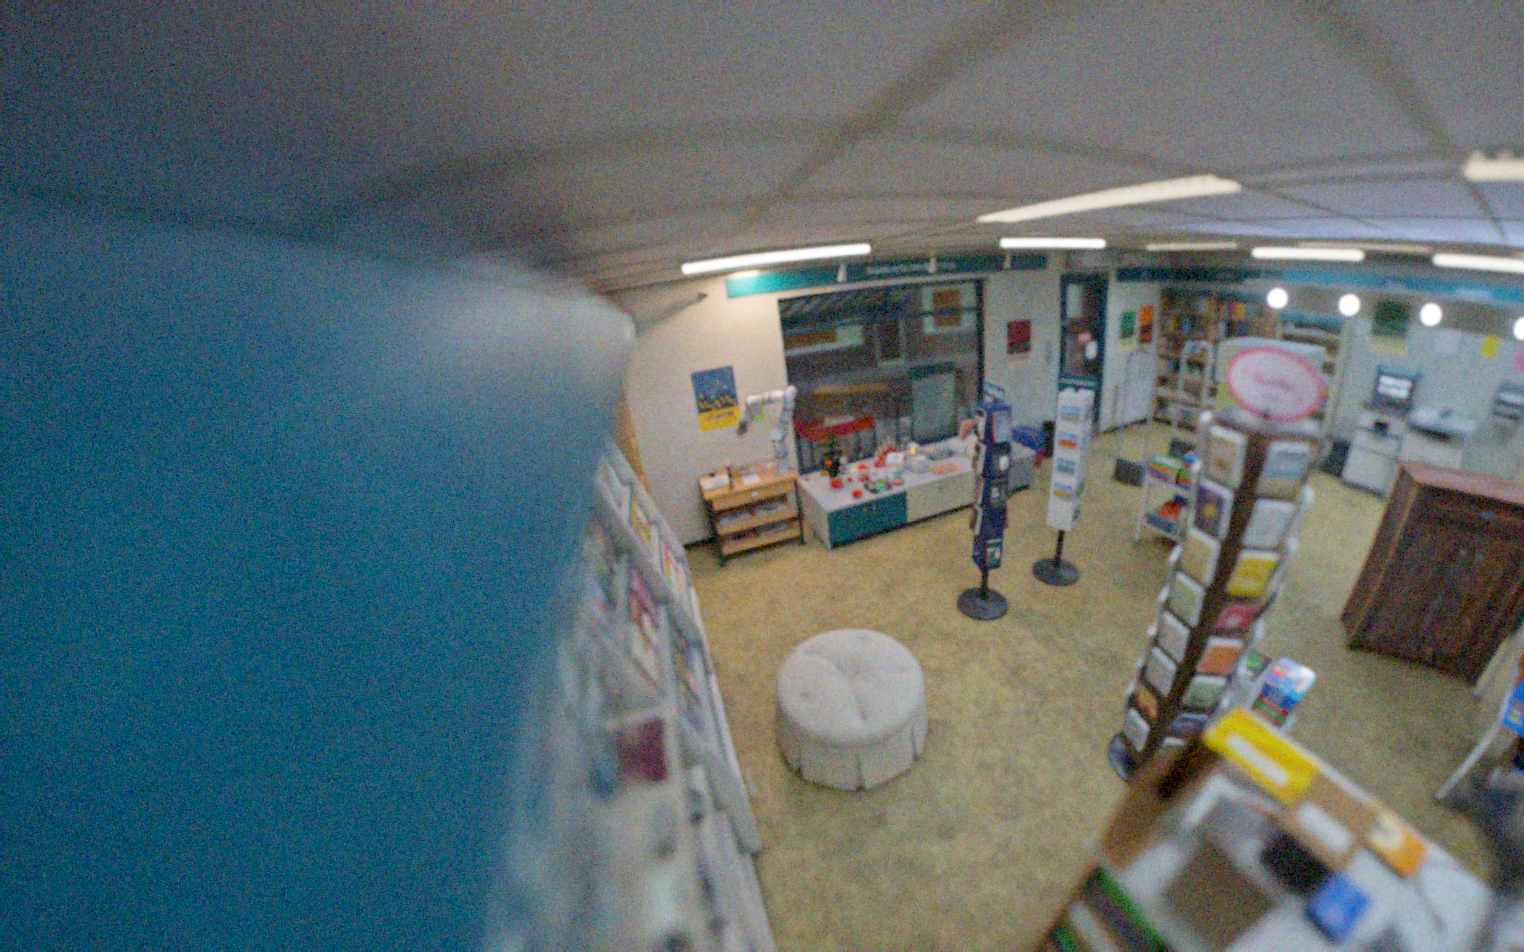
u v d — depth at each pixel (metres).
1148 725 1.741
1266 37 0.303
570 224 1.091
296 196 0.433
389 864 0.061
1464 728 1.243
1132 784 0.803
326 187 0.447
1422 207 0.880
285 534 0.063
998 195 1.428
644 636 1.917
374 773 0.067
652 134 0.616
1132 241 3.709
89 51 0.103
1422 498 1.566
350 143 0.374
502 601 0.155
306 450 0.072
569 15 0.297
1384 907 0.493
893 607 3.509
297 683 0.057
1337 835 0.596
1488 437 2.349
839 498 4.426
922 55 0.451
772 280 4.152
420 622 0.100
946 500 4.632
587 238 1.328
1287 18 0.260
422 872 0.068
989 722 2.396
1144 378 6.144
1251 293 4.447
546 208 0.889
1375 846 0.599
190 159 0.256
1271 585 1.278
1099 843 0.905
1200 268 5.222
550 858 0.123
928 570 3.885
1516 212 0.619
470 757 0.103
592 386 0.531
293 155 0.343
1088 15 0.338
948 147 0.850
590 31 0.328
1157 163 0.898
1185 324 5.575
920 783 2.134
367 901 0.052
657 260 2.260
